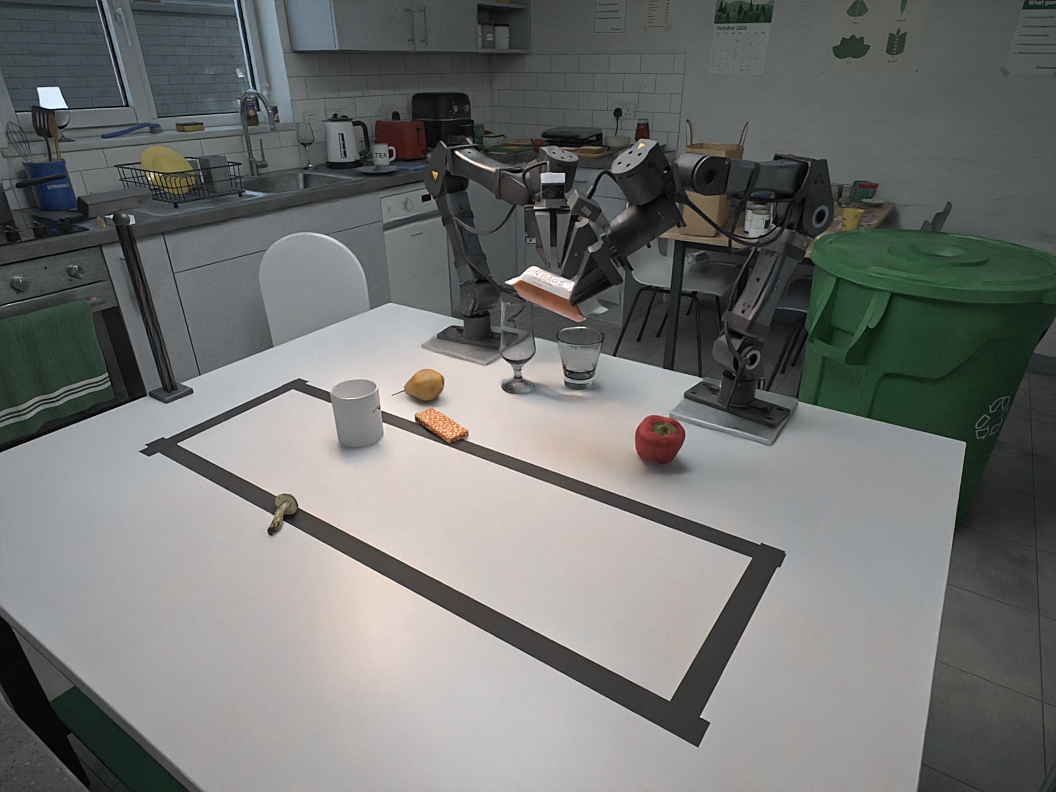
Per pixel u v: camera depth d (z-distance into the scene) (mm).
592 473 1078
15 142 2393
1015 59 2853
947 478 1063
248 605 818
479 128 4074
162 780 1166
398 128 3354
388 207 3011
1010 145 2976
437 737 657
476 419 1242
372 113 3537
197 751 645
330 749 646
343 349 1546
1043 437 2684
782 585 847
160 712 683
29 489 1041
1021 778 1409
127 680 719
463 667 733
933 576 861
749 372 1186
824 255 1951
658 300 4142
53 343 1943
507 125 4338
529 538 932
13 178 2295
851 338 1921
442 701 694
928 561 887
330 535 938
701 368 3050
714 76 3540
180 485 1050
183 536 937
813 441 1168
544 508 994
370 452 1138
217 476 1072
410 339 1600
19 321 1858
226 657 746
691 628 783
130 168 2372
